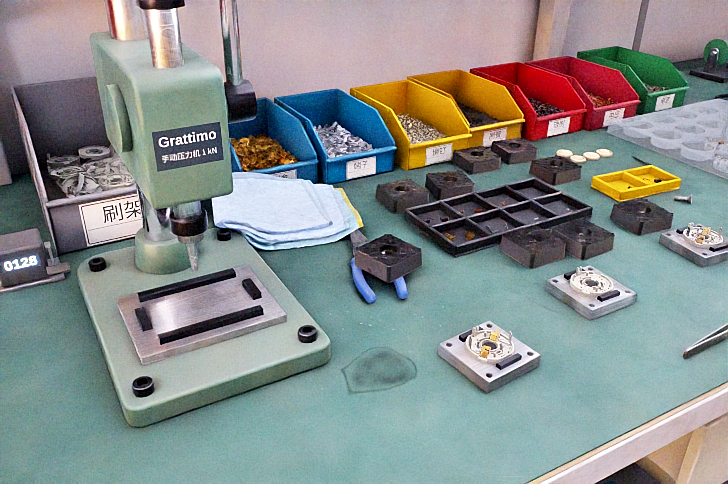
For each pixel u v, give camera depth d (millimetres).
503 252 732
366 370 555
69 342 585
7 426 496
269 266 701
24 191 860
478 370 538
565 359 570
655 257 725
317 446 481
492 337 571
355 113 983
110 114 519
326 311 630
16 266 648
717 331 594
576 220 760
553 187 849
